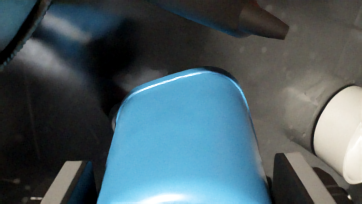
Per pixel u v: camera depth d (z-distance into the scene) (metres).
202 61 0.243
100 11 0.202
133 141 0.104
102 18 0.204
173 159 0.084
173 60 0.234
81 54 0.207
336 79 0.310
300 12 0.262
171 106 0.122
